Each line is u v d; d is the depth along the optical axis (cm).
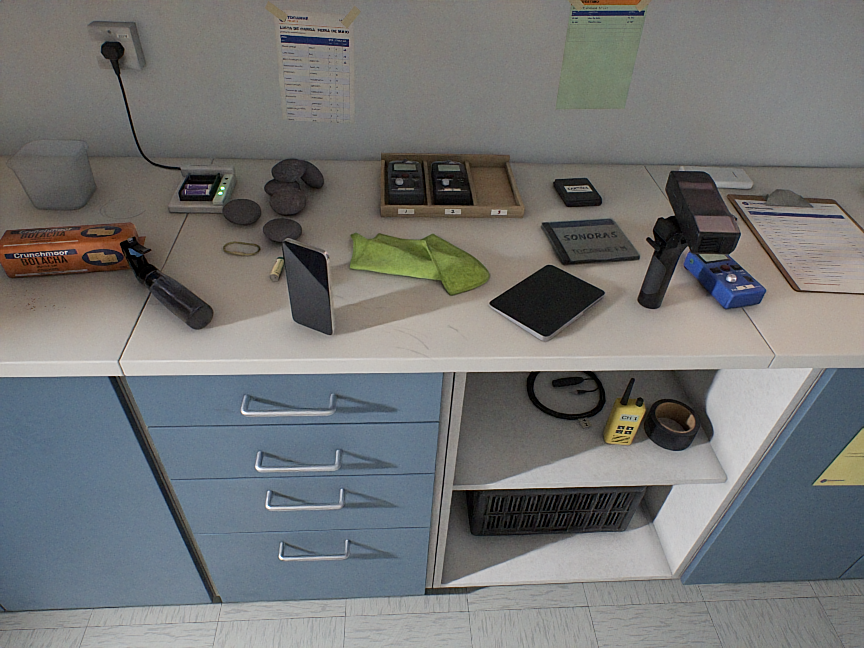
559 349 86.0
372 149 128.1
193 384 87.3
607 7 111.9
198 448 97.3
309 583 131.2
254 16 109.5
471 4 110.3
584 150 131.1
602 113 125.7
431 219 110.9
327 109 121.7
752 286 94.2
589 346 86.8
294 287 82.9
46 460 97.1
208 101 119.3
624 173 128.4
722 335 90.0
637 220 114.0
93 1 106.4
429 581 137.9
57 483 101.4
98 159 122.4
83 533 112.3
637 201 119.5
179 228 104.9
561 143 129.7
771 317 93.8
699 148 132.4
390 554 124.7
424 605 145.9
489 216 112.0
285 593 133.8
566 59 117.8
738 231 77.4
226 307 89.6
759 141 132.2
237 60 114.4
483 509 139.4
